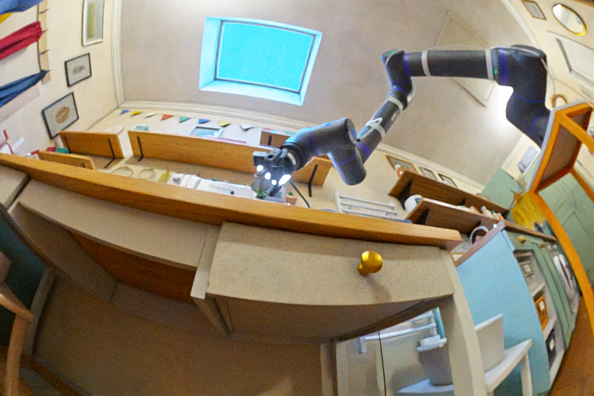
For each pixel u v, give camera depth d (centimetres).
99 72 115.6
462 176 248.1
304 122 205.9
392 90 76.8
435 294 24.6
